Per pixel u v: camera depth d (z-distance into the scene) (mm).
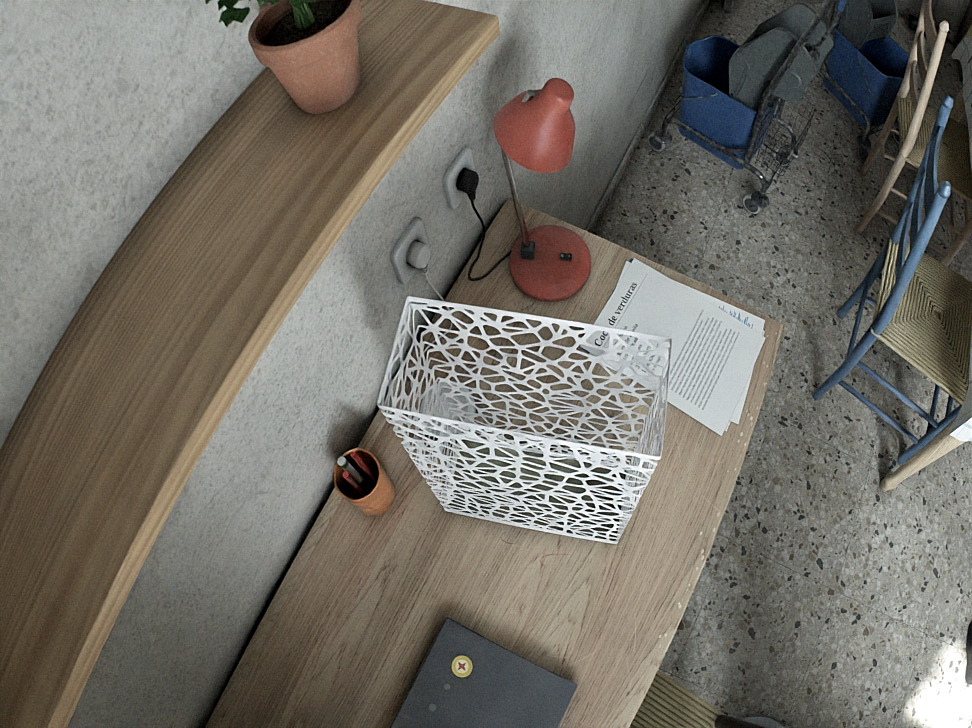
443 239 1085
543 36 1113
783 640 1465
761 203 1986
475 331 1119
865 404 1586
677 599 886
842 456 1666
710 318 1081
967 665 1291
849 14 1856
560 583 919
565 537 949
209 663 835
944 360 1289
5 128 307
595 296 1126
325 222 439
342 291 851
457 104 931
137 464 371
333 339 877
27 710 293
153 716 717
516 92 1111
